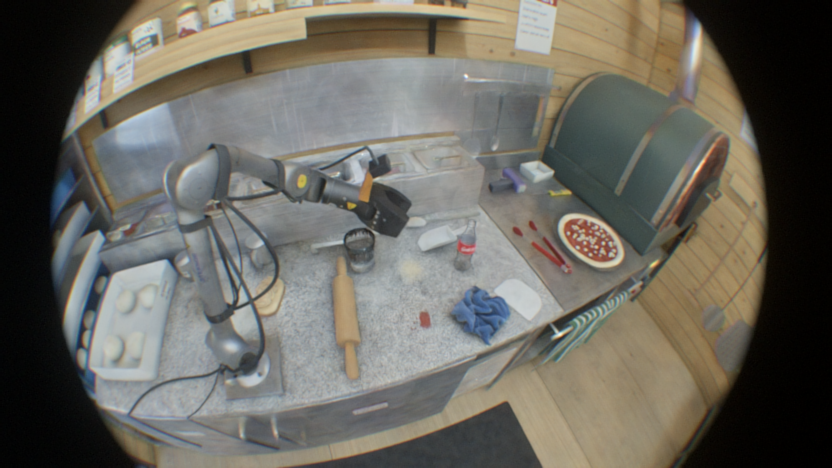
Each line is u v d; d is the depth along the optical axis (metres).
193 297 0.674
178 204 0.309
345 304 0.638
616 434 1.002
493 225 0.955
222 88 0.687
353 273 0.782
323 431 0.751
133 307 0.600
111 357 0.427
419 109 0.990
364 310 0.690
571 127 1.099
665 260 1.370
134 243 0.625
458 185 0.956
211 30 0.407
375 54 0.805
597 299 1.122
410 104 0.965
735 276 0.841
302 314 0.670
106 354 0.420
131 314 0.581
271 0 0.489
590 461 0.922
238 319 0.638
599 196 1.019
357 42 0.759
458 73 0.933
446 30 0.811
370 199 0.608
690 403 0.965
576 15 0.856
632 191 0.862
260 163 0.416
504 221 0.974
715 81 0.708
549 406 1.208
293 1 0.488
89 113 0.311
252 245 0.731
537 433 1.102
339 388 0.532
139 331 0.546
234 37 0.435
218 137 0.783
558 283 0.758
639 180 0.823
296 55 0.721
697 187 0.695
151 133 0.654
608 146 0.935
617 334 1.502
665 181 0.717
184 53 0.402
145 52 0.395
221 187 0.339
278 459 0.976
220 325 0.410
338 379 0.548
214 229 0.354
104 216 0.661
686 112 0.692
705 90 0.820
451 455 1.052
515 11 0.809
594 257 0.828
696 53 0.574
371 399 0.608
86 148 0.515
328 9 0.481
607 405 1.151
